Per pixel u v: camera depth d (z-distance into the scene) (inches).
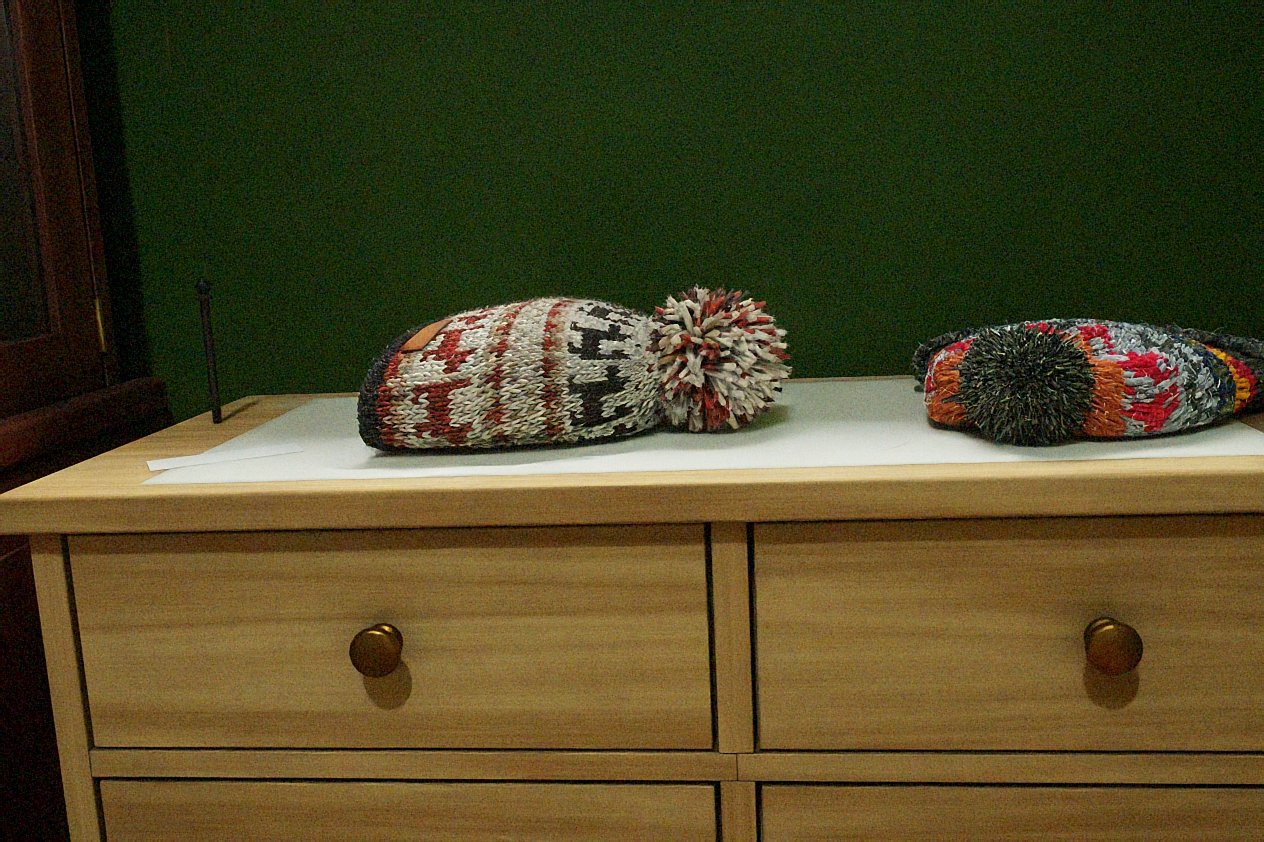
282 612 26.96
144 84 39.82
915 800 26.13
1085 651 24.45
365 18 38.67
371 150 39.40
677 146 38.32
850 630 25.62
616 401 28.44
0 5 33.88
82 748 28.06
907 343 38.63
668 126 38.24
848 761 26.09
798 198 38.20
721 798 26.57
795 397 34.28
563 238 39.22
